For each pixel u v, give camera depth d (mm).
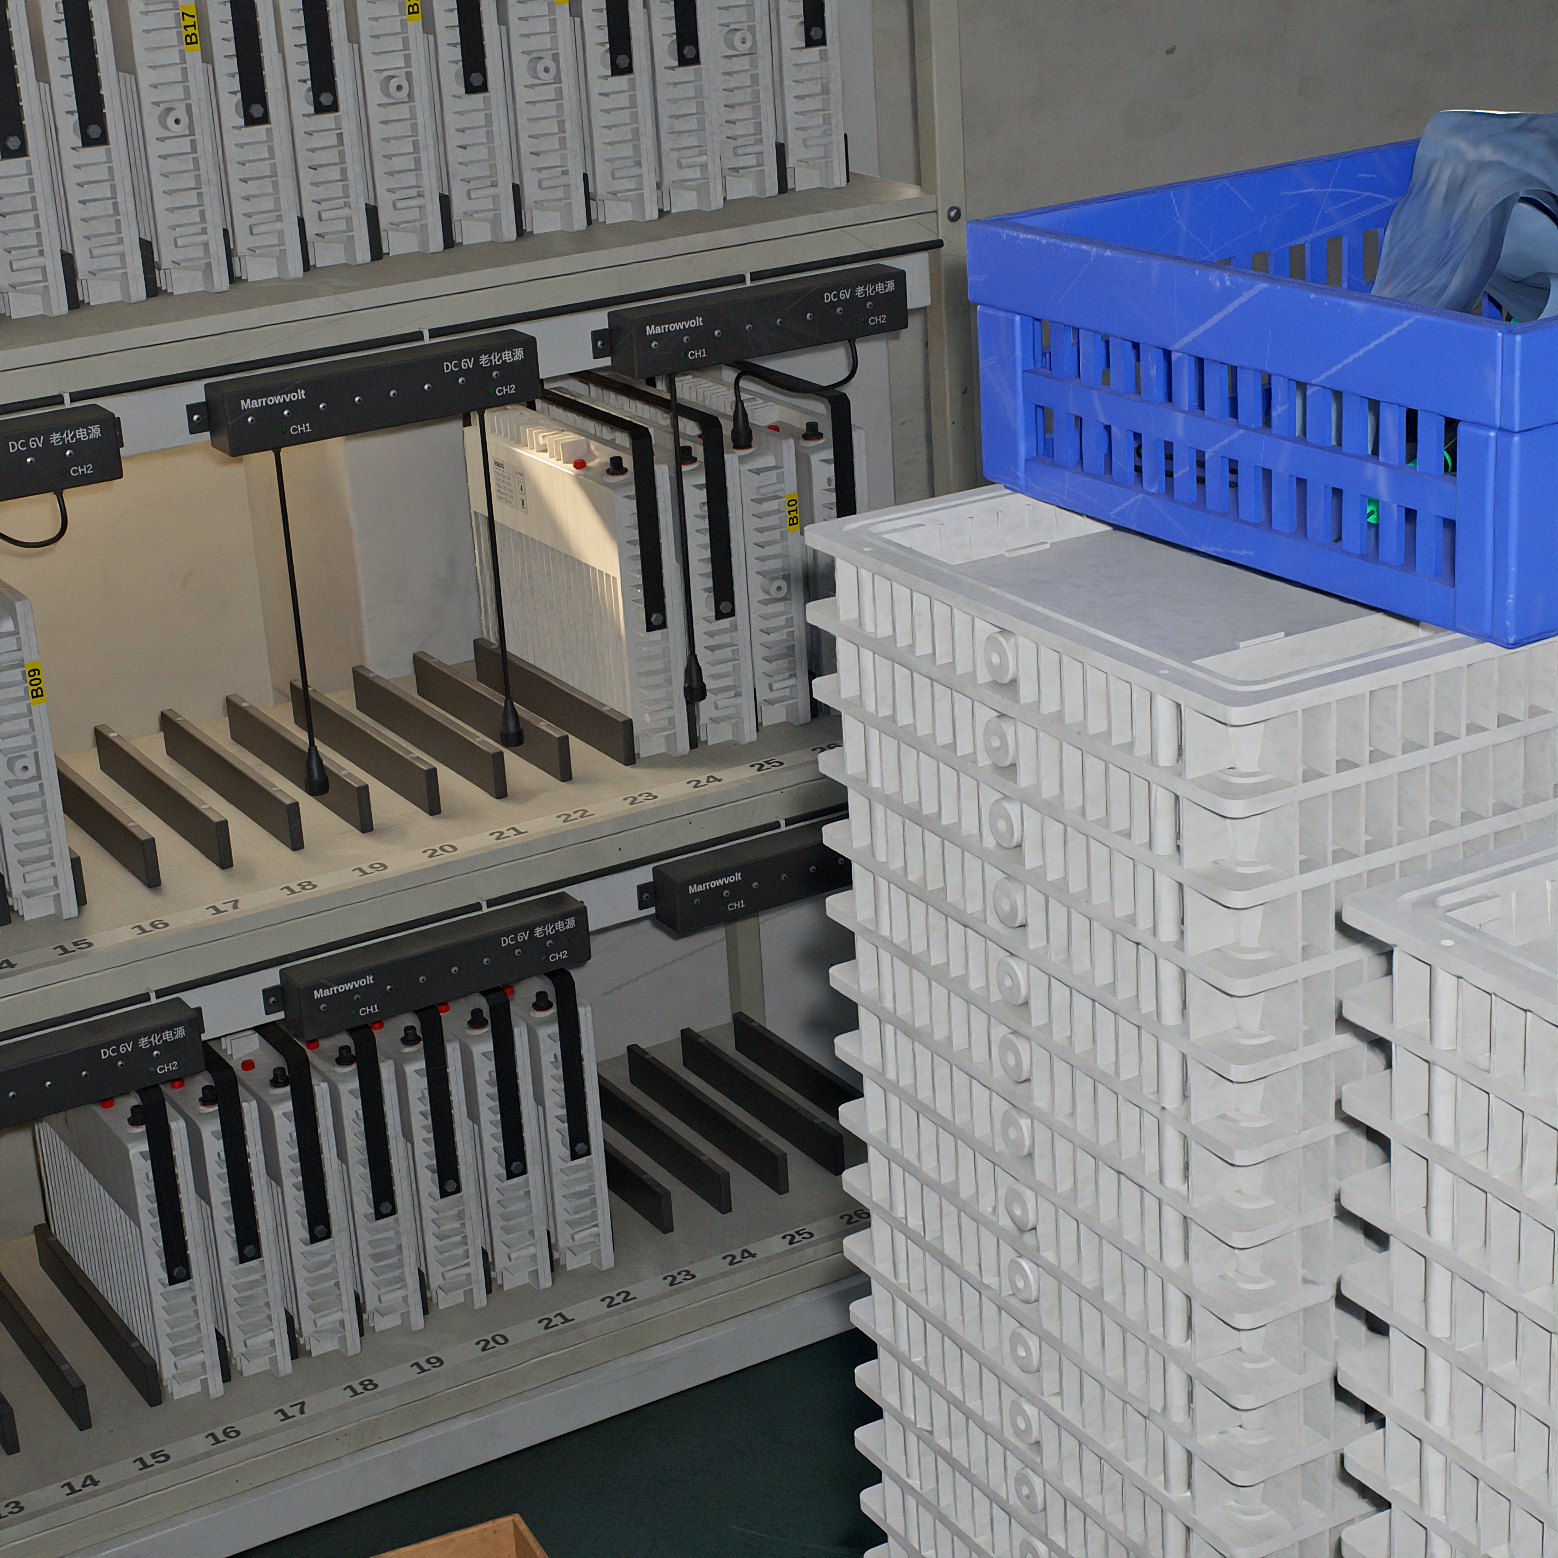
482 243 2626
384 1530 3150
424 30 2575
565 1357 2861
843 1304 2998
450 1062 2810
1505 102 4136
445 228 2606
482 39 2553
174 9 2411
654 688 2830
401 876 2631
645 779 2811
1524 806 1068
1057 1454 1218
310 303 2447
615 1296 2910
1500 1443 922
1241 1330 1106
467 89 2559
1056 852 1112
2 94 2363
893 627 1171
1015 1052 1164
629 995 3441
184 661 3382
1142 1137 1098
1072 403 1192
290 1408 2759
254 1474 2721
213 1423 2745
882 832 1221
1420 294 1224
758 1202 3068
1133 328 1142
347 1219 2859
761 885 2754
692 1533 3112
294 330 2446
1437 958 886
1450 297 1250
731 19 2698
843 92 3264
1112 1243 1133
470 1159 2850
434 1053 2795
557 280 2552
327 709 2922
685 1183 3107
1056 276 1175
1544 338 984
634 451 2741
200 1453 2700
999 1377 1231
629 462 2804
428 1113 2825
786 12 2716
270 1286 2774
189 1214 2713
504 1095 2841
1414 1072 920
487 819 2740
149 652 3358
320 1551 3122
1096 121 3805
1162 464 1164
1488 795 1057
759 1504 3153
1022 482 1231
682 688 2839
